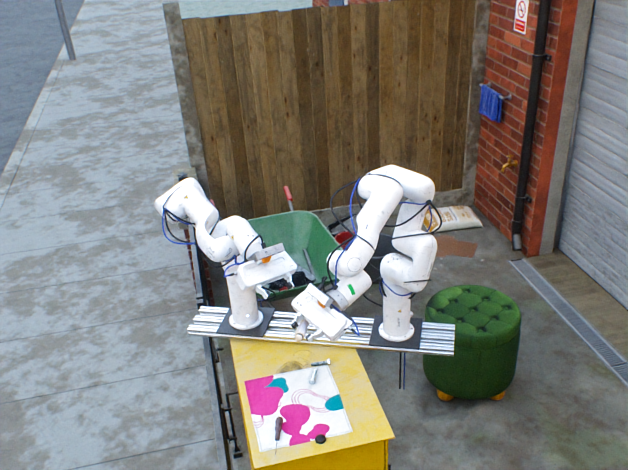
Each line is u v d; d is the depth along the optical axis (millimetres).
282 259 1998
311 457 1905
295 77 4393
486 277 4364
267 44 4224
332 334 1825
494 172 4824
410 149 4898
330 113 4583
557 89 3920
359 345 2290
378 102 4640
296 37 4247
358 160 4833
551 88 3906
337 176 4863
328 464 1940
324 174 4826
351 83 4515
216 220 2129
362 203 5042
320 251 3832
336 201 4970
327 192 4914
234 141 4510
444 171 5075
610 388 3409
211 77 4243
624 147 3707
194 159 4489
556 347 3712
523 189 4315
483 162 4977
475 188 5210
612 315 3953
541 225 4445
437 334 2300
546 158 4164
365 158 4847
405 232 2079
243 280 1887
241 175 4659
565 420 3226
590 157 4055
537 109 4087
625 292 3971
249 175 4669
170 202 2108
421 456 3061
